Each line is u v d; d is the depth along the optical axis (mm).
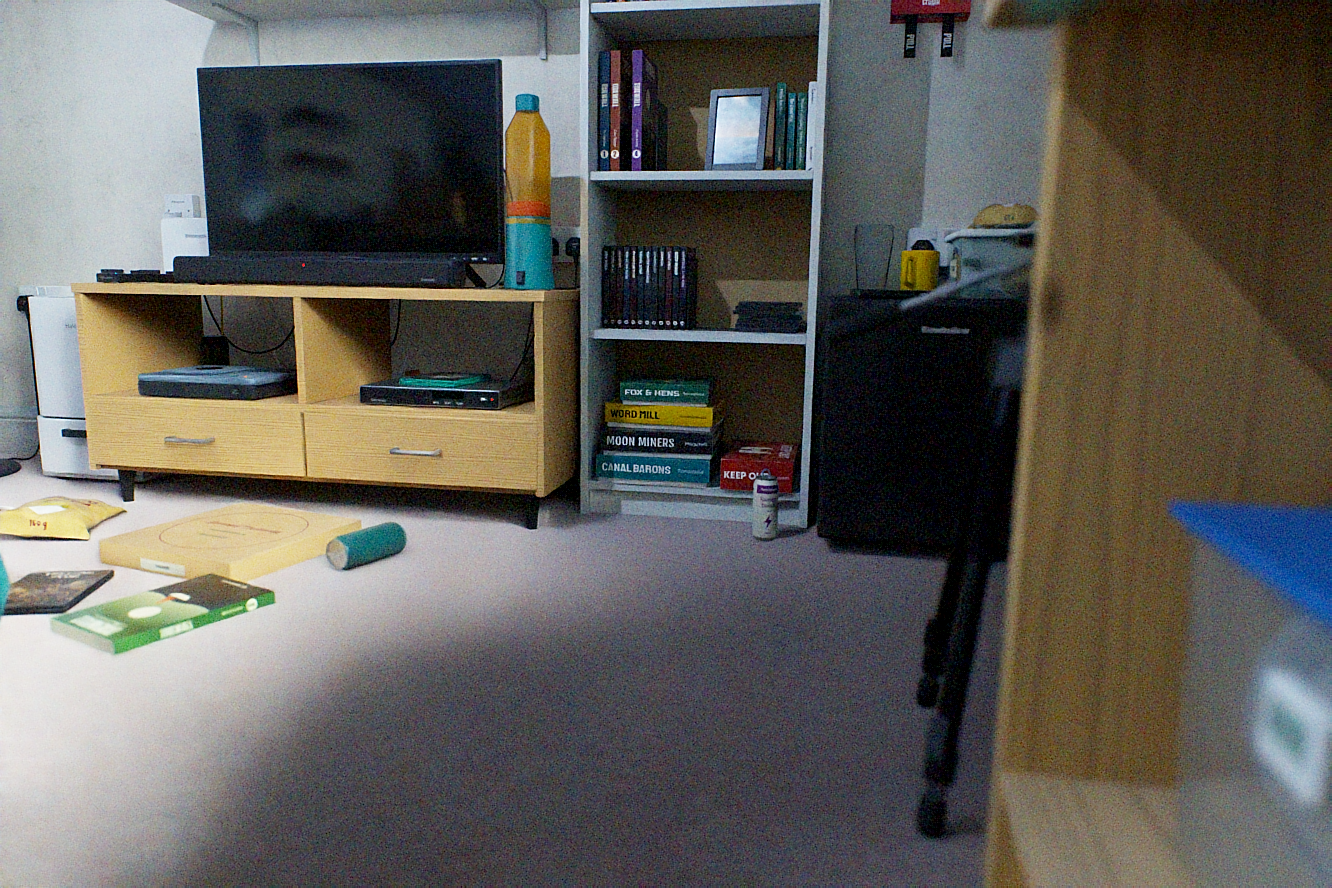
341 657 1310
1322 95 642
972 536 904
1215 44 649
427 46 2317
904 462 1774
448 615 1480
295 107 2074
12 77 2548
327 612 1485
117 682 1219
